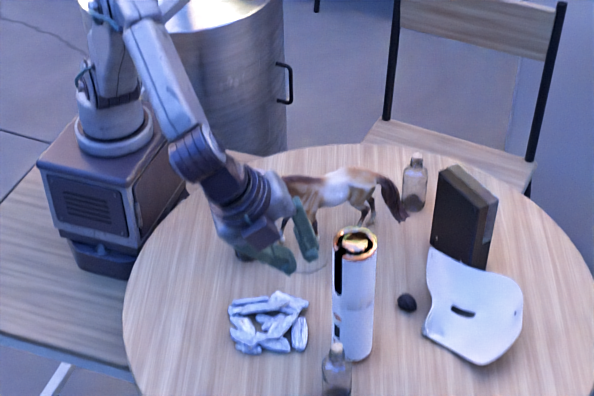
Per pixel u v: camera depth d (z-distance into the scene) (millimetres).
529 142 1991
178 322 1326
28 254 1595
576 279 1371
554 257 1406
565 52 2099
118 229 1477
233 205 1027
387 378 1244
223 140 2065
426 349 1279
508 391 1223
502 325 1284
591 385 1228
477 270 1349
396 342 1290
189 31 1861
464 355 1258
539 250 1418
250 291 1368
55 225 1532
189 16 1890
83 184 1437
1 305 1508
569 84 2123
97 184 1430
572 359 1260
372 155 1601
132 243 1492
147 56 980
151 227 1528
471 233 1317
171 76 964
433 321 1301
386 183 1392
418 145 2068
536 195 2381
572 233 2294
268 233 1003
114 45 1134
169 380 1249
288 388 1235
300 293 1363
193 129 943
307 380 1244
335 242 1149
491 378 1240
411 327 1309
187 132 949
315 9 3400
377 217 1482
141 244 1513
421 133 2100
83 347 1438
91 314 1489
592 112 2082
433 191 1526
